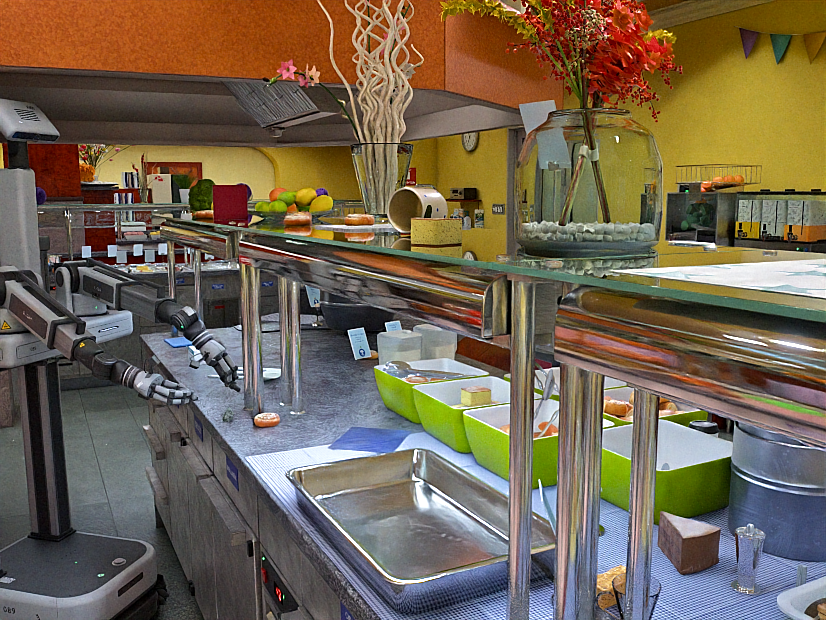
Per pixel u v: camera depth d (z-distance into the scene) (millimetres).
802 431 559
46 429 2757
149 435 3296
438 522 1447
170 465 2988
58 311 2218
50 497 2796
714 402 632
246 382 2207
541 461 1582
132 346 6192
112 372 2106
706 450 1583
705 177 5679
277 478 1680
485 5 829
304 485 1554
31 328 2224
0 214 2468
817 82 4806
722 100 5486
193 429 2535
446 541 1367
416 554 1318
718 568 1262
